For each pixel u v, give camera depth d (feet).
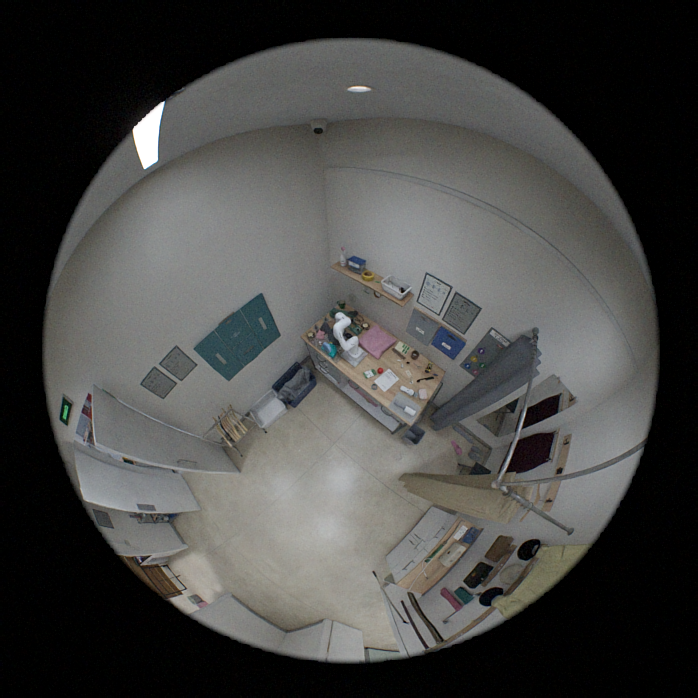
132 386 2.711
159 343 3.186
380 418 7.742
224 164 2.063
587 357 1.956
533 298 2.687
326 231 5.677
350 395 8.294
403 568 3.109
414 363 6.464
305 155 3.187
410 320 5.830
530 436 4.436
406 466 6.983
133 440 2.143
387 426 7.553
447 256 3.711
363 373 6.230
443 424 6.593
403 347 6.820
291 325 7.249
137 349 2.629
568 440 2.497
